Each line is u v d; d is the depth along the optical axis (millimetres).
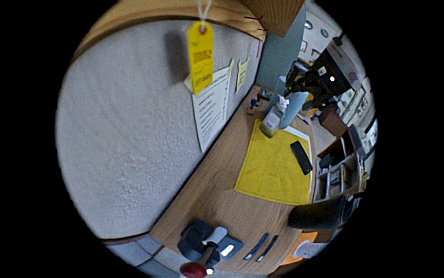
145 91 75
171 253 378
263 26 221
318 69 73
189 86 125
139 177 101
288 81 143
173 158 169
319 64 67
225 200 229
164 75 85
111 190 55
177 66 94
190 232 124
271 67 533
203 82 94
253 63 425
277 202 212
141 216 113
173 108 122
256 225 173
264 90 575
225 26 109
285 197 217
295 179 250
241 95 467
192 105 157
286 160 300
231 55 190
